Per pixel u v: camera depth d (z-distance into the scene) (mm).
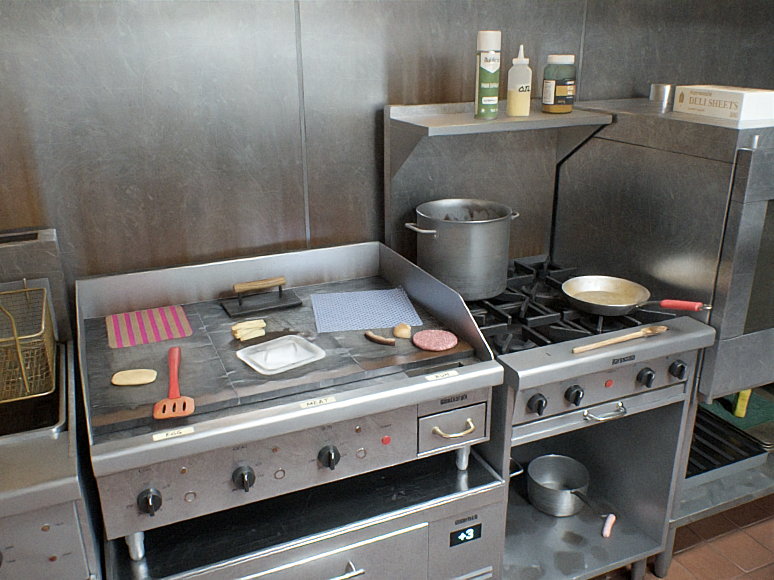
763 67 2696
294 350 1705
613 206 2125
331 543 1551
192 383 1550
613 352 1701
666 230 1942
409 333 1767
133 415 1422
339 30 1996
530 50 2264
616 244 2138
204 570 1439
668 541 2162
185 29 1833
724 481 2313
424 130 1853
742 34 2601
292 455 1503
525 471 2474
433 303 1893
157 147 1900
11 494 1210
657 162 1935
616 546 2112
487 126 1898
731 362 1883
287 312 1937
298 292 2085
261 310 1938
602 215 2177
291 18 1932
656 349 1753
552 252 2445
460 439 1683
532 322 1886
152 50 1818
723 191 1748
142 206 1934
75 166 1834
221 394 1501
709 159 1774
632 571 2175
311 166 2093
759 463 2394
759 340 1901
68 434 1404
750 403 2709
